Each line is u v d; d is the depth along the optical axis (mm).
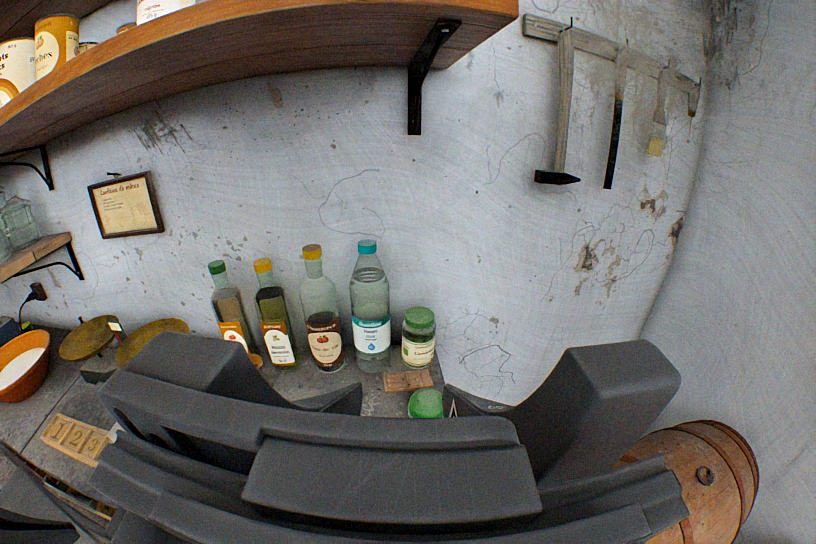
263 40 243
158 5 168
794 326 253
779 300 302
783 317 287
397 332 674
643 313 754
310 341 554
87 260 514
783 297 291
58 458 255
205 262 554
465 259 601
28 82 170
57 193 426
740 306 418
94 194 437
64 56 176
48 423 307
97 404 403
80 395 407
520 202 554
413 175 518
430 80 444
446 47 311
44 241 408
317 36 256
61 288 540
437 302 644
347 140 481
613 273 661
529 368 789
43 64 155
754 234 376
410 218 553
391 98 454
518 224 576
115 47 158
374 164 504
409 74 428
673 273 664
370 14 207
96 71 171
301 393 532
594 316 723
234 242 542
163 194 480
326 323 526
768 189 320
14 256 324
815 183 190
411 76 430
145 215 479
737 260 431
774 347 301
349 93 445
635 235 616
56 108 208
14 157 323
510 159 514
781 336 286
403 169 512
